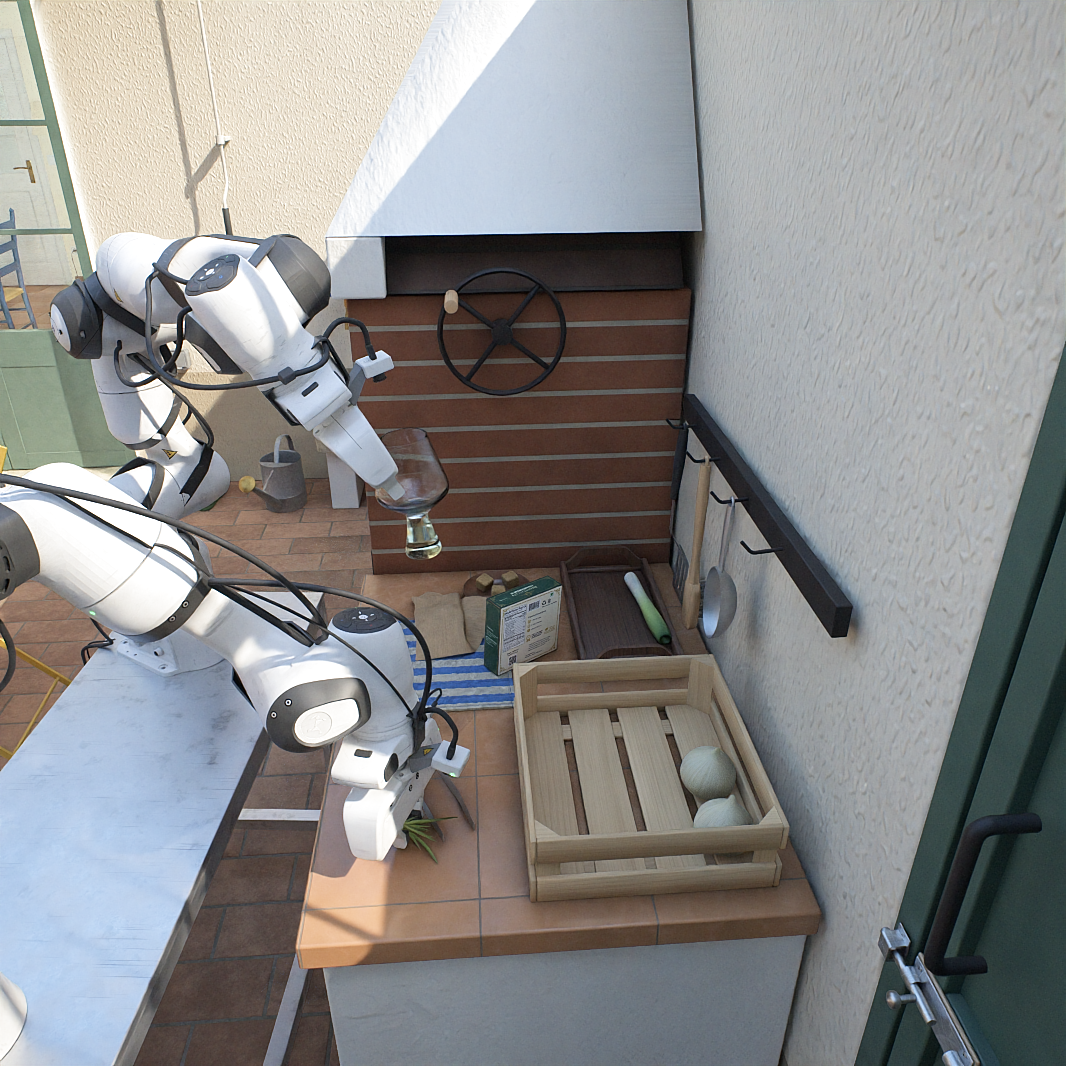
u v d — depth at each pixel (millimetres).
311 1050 1757
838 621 901
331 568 3481
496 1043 1116
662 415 1591
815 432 1005
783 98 1064
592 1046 1134
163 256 1113
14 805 1311
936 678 760
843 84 898
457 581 1677
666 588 1651
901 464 807
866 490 881
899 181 791
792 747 1118
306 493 4022
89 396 4202
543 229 1397
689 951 1057
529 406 1564
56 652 2979
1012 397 639
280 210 3678
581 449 1611
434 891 1039
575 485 1645
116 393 1384
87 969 1069
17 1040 991
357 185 1386
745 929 1014
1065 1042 634
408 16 3381
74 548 751
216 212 3663
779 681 1157
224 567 3492
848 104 888
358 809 992
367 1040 1093
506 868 1069
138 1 3294
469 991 1062
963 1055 729
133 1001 1032
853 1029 963
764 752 1230
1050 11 582
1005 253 640
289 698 918
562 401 1564
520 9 1432
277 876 2140
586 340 1515
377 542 1672
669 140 1424
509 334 1451
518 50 1424
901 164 786
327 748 2005
